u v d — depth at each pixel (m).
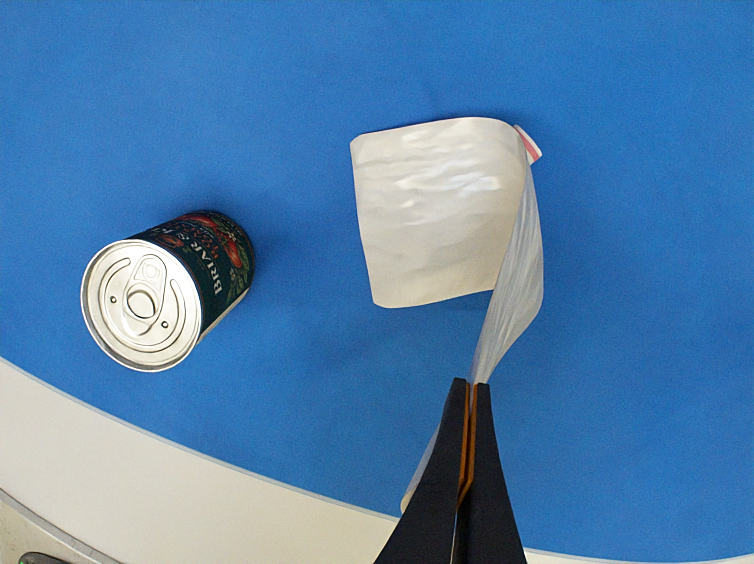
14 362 0.391
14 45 0.324
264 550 0.419
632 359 0.357
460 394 0.156
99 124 0.339
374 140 0.322
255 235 0.352
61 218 0.357
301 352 0.370
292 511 0.406
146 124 0.337
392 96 0.325
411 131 0.312
